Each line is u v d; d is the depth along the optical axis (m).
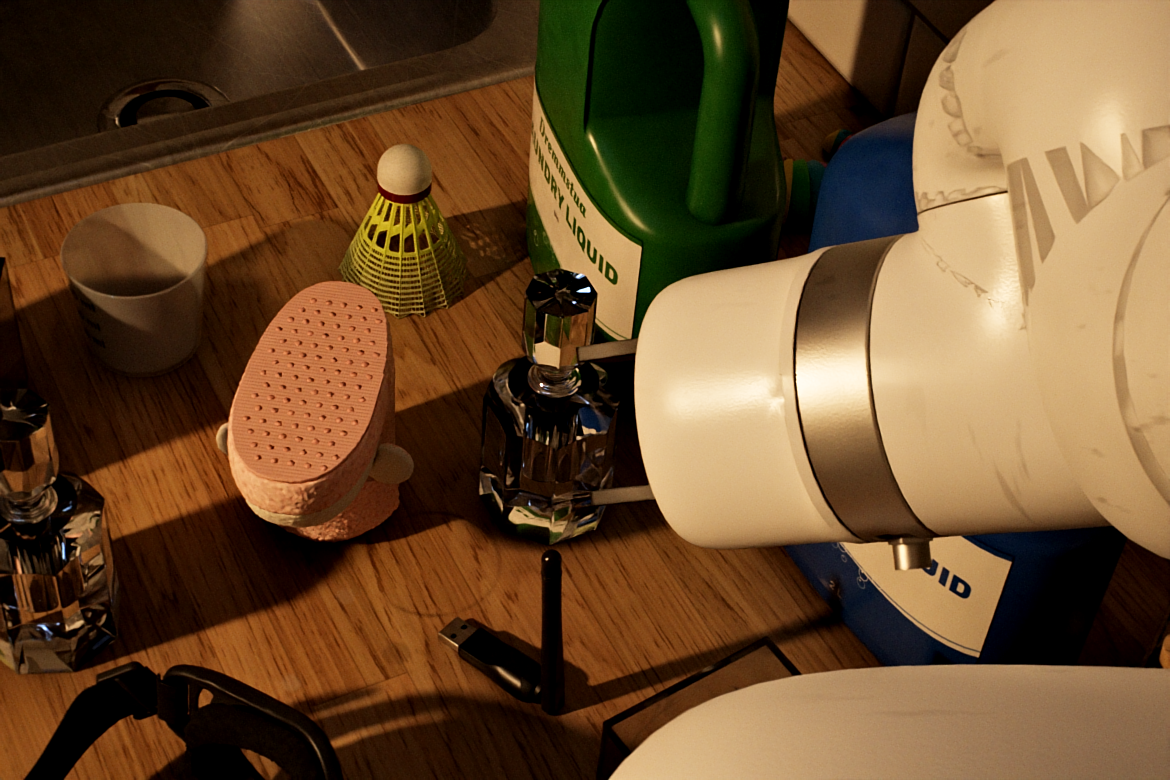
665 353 0.516
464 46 1.121
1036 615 0.768
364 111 1.073
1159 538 0.367
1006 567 0.749
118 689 0.747
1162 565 0.890
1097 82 0.354
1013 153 0.377
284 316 0.822
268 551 0.858
